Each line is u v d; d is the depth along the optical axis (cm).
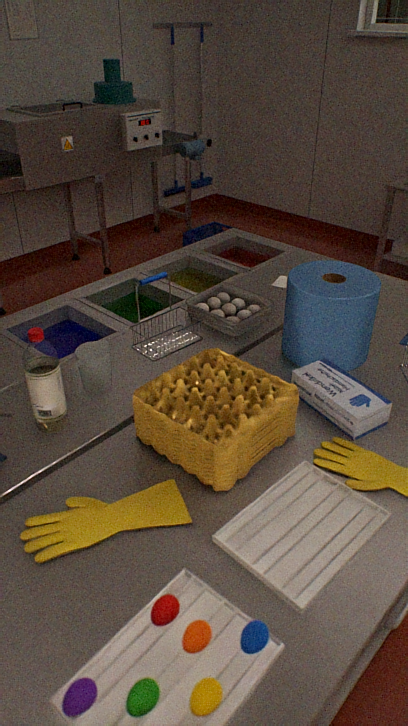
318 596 97.8
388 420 139.7
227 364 142.1
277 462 126.6
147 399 128.4
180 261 228.0
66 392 149.0
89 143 370.0
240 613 93.5
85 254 459.6
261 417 120.2
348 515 113.1
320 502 114.9
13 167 360.9
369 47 414.9
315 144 477.1
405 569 102.8
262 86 489.6
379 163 445.5
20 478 121.9
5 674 86.3
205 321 179.5
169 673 86.2
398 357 164.7
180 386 127.7
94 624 93.3
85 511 112.6
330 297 144.9
